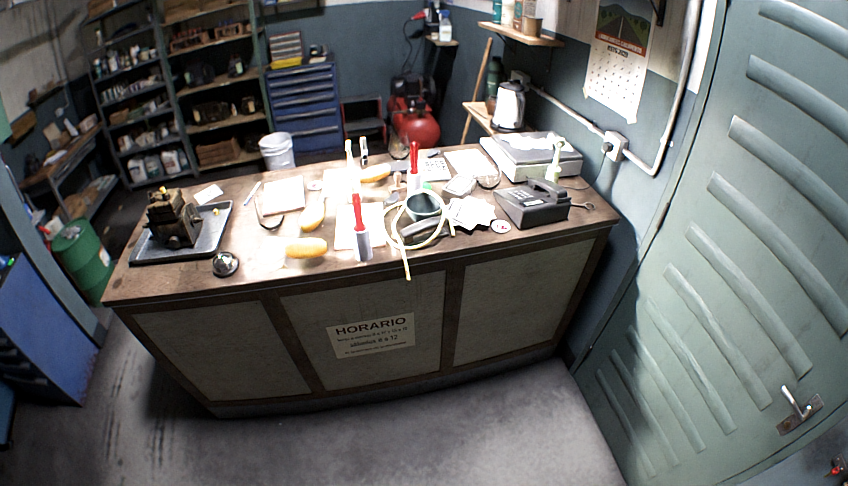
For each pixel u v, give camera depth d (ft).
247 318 3.227
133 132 9.148
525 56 5.250
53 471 2.494
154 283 2.776
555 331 5.017
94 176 9.744
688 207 2.749
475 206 3.618
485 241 3.318
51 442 2.944
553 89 4.710
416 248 3.213
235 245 3.249
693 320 2.753
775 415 1.577
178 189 3.061
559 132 4.803
